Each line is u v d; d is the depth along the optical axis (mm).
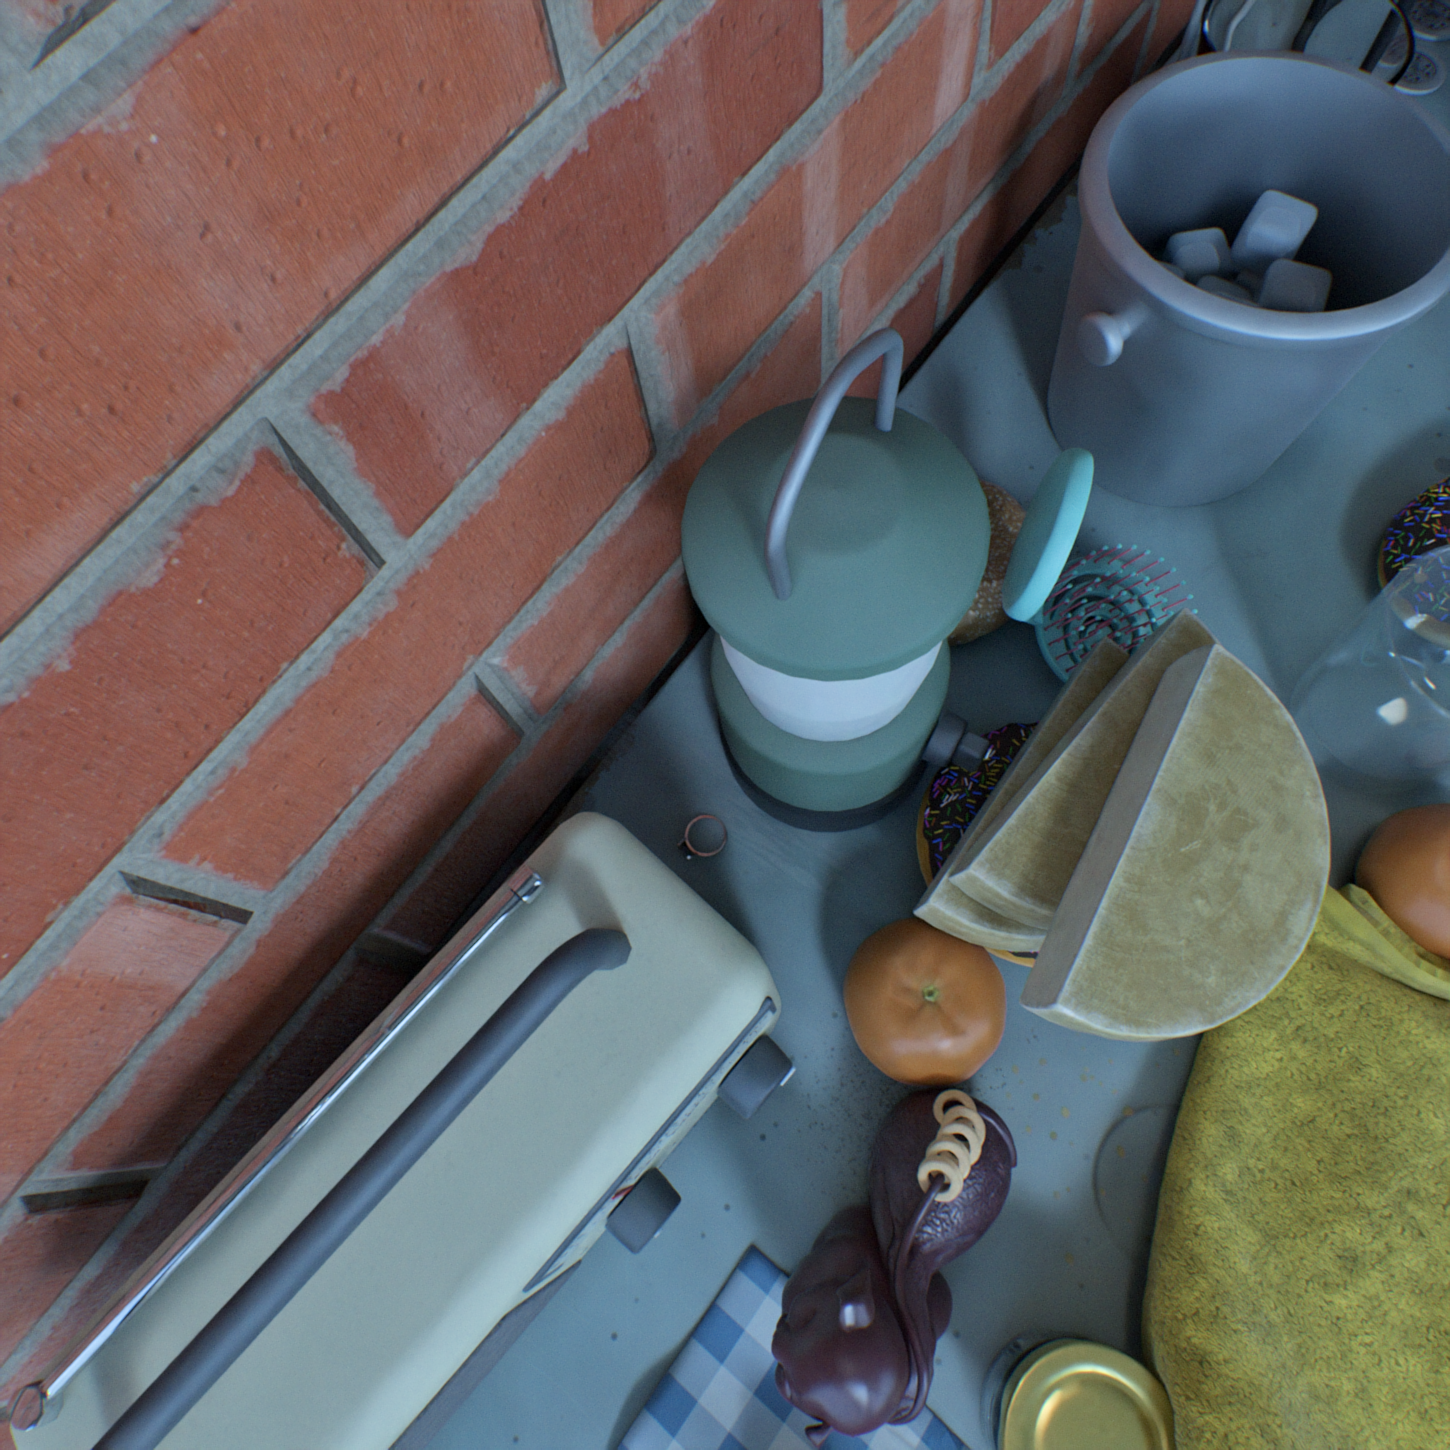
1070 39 462
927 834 412
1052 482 390
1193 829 316
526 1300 302
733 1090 350
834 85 324
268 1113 396
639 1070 287
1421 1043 362
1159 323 381
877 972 376
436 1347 268
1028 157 504
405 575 280
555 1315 386
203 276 181
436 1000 299
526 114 222
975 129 430
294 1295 247
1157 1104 394
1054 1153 391
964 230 487
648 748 466
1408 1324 332
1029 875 337
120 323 173
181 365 187
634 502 365
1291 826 322
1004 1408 324
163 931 276
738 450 294
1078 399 461
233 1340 241
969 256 514
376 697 298
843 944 427
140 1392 268
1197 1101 371
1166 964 305
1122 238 372
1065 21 445
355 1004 406
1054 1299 374
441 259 226
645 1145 291
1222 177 448
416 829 365
